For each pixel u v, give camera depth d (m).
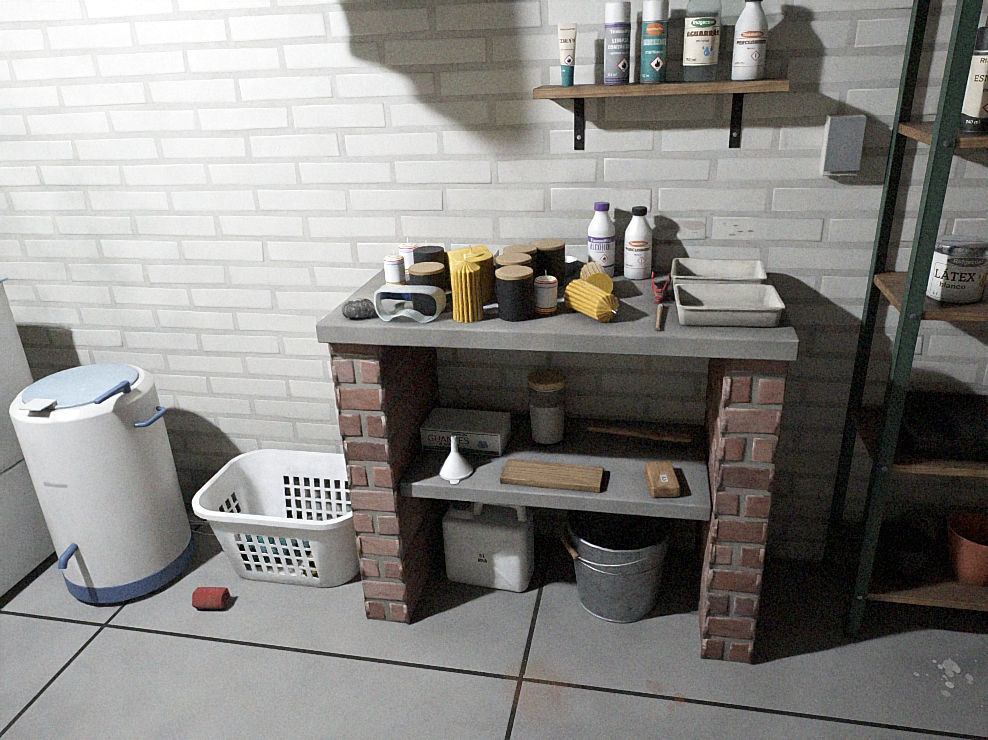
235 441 2.374
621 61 1.626
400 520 1.852
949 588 1.801
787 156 1.719
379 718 1.690
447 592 2.071
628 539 2.088
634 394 2.033
